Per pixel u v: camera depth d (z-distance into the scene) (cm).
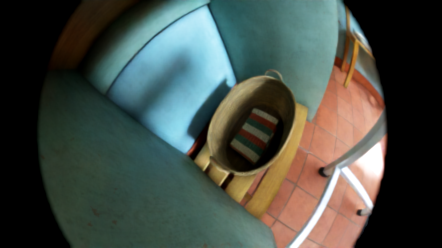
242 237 17.2
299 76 39.6
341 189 25.4
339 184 27.8
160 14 25.0
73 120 6.3
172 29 34.5
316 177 39.8
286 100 43.8
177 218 12.5
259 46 43.7
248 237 18.3
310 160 45.7
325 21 9.7
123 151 15.5
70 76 7.1
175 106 53.1
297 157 50.9
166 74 42.8
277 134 51.3
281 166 44.3
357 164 20.8
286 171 42.2
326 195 21.7
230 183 52.0
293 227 34.6
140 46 26.9
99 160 8.5
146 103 41.4
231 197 48.5
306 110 48.1
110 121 18.4
